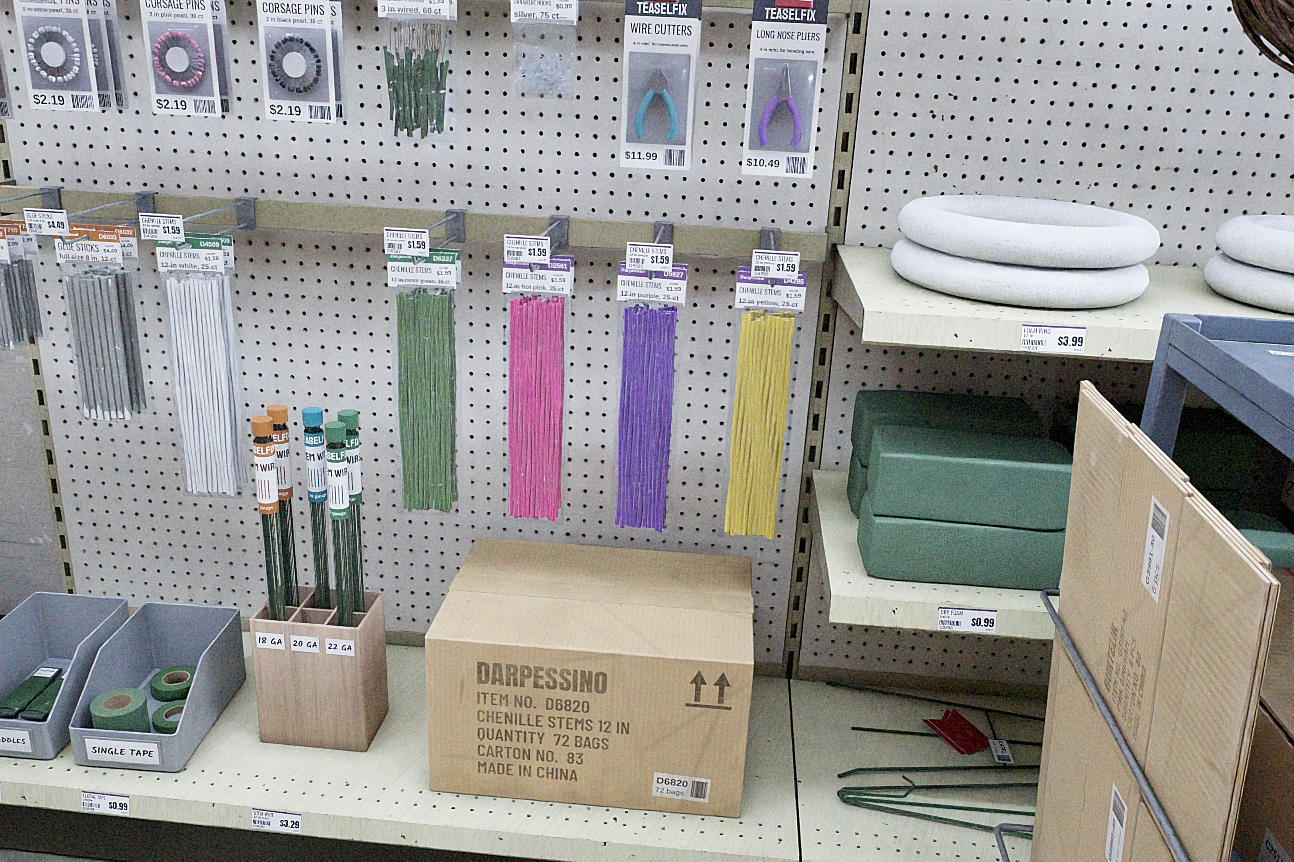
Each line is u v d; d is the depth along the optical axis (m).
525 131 1.511
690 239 1.500
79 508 1.778
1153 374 1.045
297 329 1.639
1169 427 1.043
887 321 1.153
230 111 1.379
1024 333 1.144
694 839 1.403
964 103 1.450
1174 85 1.420
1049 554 1.283
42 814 1.504
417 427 1.437
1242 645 0.678
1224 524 0.726
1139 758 0.857
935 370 1.577
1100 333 1.139
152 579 1.812
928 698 1.717
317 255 1.597
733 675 1.369
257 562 1.783
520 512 1.469
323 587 1.538
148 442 1.726
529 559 1.601
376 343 1.636
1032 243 1.162
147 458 1.735
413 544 1.747
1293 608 0.996
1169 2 1.387
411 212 1.520
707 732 1.401
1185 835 0.767
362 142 1.585
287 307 1.629
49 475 1.766
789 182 1.504
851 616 1.272
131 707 1.484
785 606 1.728
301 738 1.540
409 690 1.689
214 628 1.668
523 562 1.591
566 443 1.665
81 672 1.545
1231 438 1.392
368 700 1.531
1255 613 0.660
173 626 1.671
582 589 1.520
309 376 1.664
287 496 1.487
